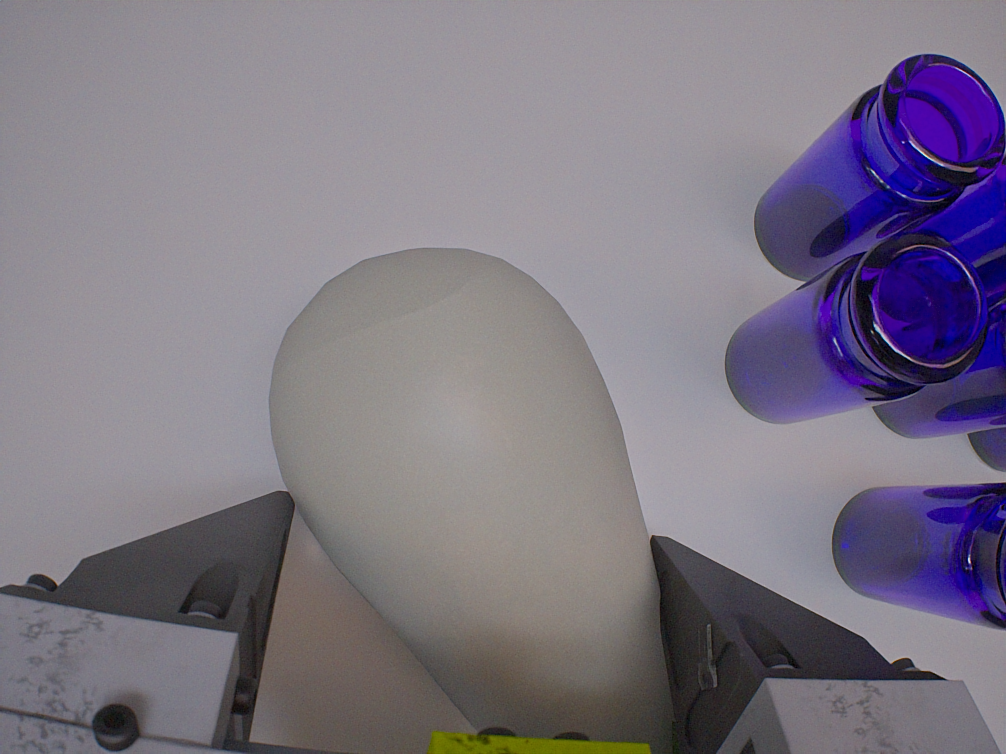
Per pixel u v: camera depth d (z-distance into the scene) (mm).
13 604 106
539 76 242
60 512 216
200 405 222
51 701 95
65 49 235
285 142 234
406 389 148
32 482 216
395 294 154
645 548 177
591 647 162
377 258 170
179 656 107
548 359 158
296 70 238
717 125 243
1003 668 225
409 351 149
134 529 216
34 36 235
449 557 152
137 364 223
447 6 243
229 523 153
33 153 229
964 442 234
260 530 153
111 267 226
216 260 228
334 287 165
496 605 155
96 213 228
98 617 109
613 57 244
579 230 236
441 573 153
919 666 224
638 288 234
